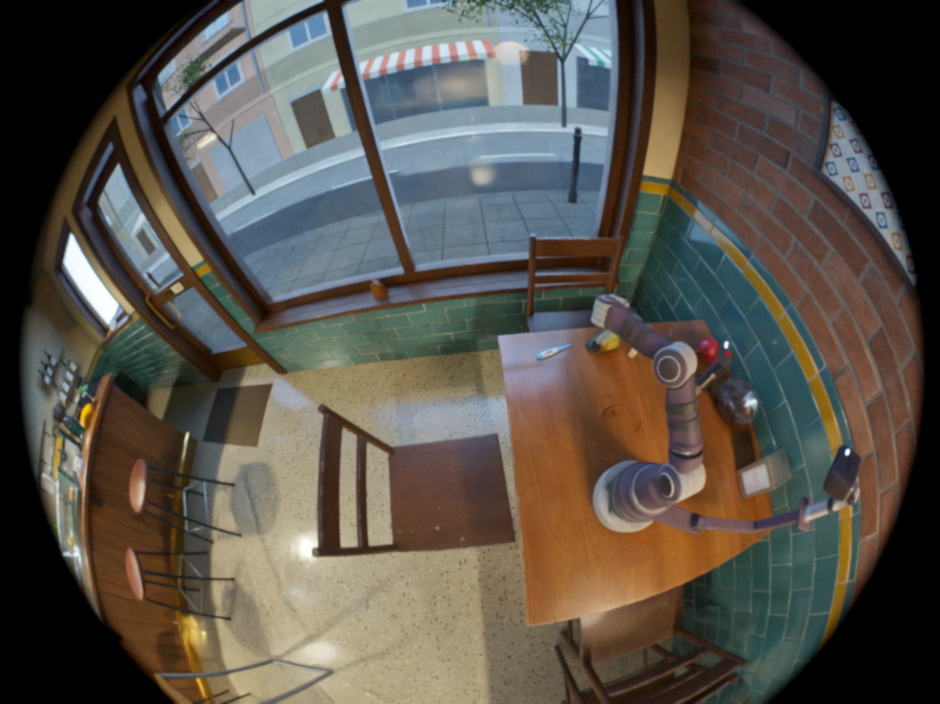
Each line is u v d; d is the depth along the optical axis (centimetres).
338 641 84.0
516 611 93.8
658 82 44.8
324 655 77.0
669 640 65.5
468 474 91.5
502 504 84.6
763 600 27.7
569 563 49.5
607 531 52.1
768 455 43.9
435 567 109.8
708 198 62.1
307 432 155.6
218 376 188.5
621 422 66.2
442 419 153.0
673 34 23.9
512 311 146.2
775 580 27.4
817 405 30.8
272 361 168.1
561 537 53.2
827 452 24.6
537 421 69.6
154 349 138.9
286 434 155.8
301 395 171.4
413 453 97.4
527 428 68.9
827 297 25.2
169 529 95.8
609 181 91.0
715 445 57.3
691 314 88.8
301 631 84.6
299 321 131.6
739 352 63.9
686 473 31.8
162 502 99.4
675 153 67.9
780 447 43.7
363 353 169.8
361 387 169.9
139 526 66.8
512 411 71.9
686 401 31.6
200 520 118.8
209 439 156.7
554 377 75.9
